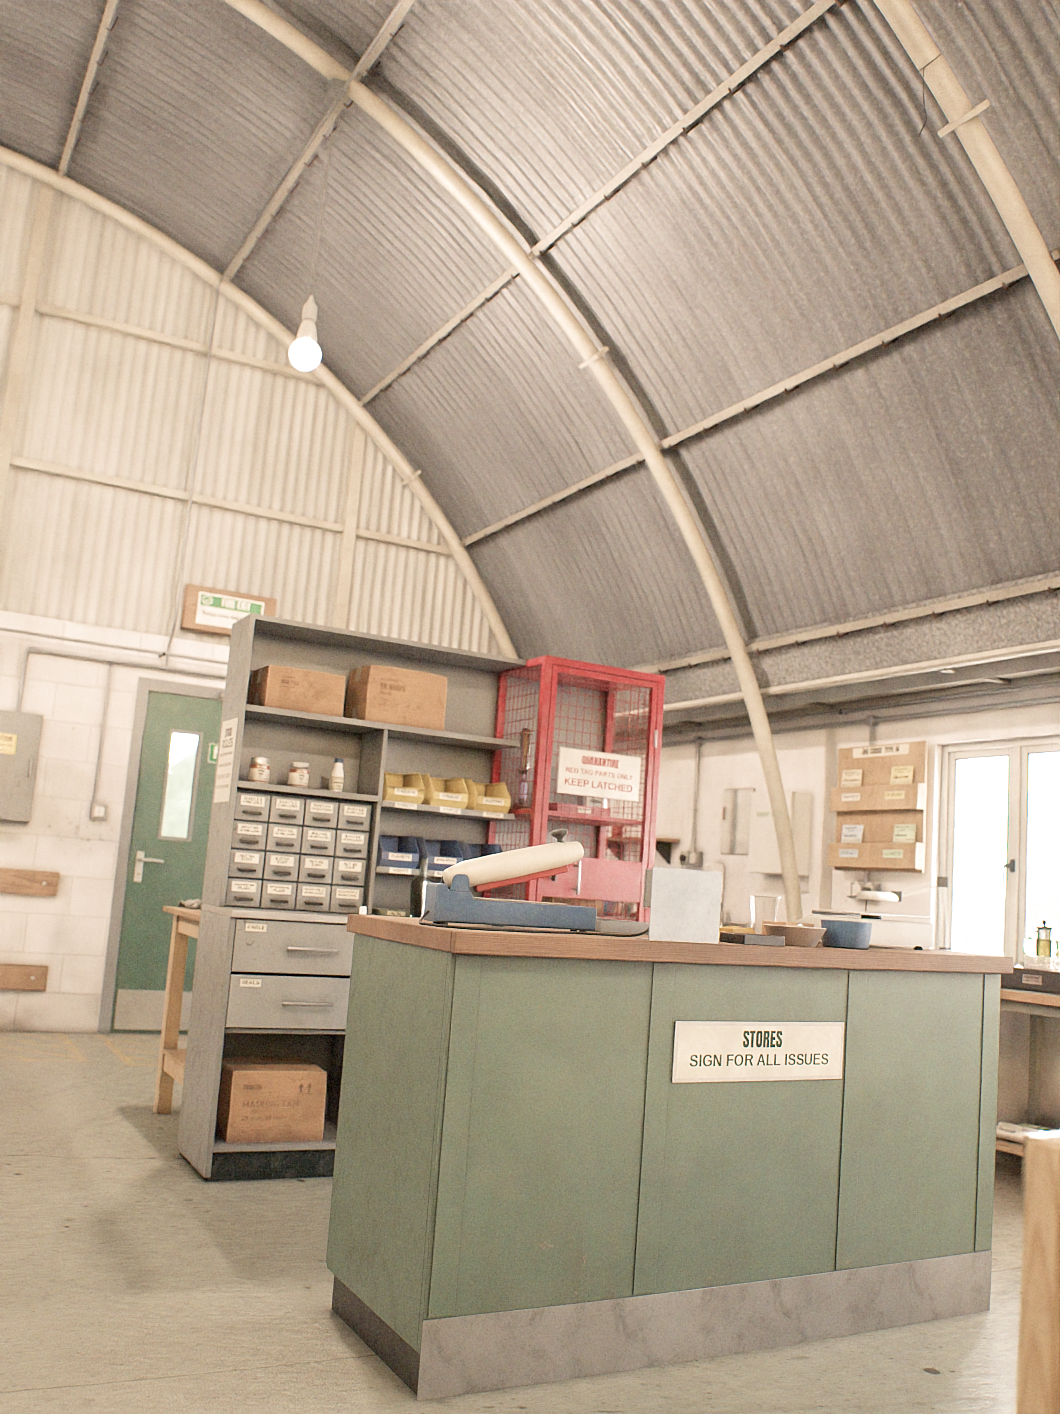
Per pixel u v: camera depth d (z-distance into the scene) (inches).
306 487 316.96
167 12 230.06
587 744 206.80
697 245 212.04
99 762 279.98
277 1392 93.24
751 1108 112.24
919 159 172.44
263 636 181.36
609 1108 104.95
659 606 277.69
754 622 252.94
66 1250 122.65
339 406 324.02
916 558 211.83
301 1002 160.76
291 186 262.40
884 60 165.94
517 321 259.04
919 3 156.97
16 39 247.63
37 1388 89.70
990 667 208.06
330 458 320.72
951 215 174.49
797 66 175.10
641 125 200.92
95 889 277.78
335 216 267.17
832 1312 114.46
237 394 310.28
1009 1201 174.34
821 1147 115.80
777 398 220.54
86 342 293.12
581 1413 93.73
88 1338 100.39
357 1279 107.34
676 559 266.01
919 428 199.39
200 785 291.99
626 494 268.74
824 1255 114.75
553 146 216.72
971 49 156.86
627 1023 106.67
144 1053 252.73
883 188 179.53
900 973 122.84
